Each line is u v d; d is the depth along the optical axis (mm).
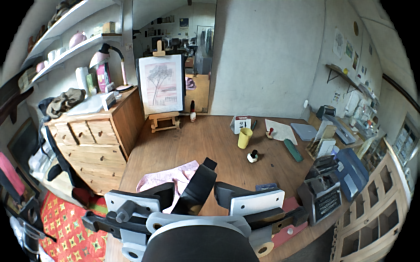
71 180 641
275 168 614
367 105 1108
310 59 740
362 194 436
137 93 780
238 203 73
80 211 748
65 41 365
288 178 560
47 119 352
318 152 644
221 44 693
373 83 768
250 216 72
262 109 1026
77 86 649
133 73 729
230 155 678
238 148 725
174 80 704
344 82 852
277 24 591
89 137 523
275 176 573
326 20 462
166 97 737
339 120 977
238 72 820
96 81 686
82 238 533
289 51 716
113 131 530
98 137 537
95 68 624
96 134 524
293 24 571
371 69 607
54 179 586
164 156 639
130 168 551
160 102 739
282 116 1093
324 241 632
